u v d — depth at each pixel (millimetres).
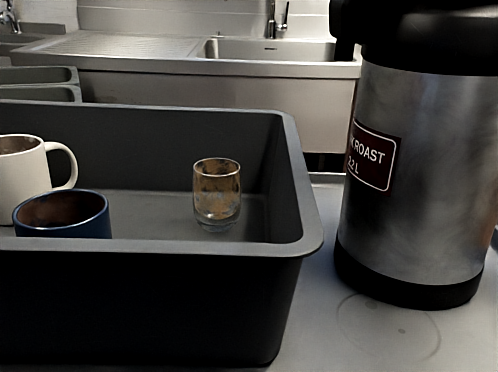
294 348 406
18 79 1399
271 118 628
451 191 400
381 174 422
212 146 645
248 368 385
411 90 379
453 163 389
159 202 644
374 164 426
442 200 405
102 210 419
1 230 567
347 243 488
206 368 384
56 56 1492
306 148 1617
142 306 348
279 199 515
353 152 456
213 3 2018
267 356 379
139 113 631
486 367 397
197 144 644
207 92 1535
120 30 2067
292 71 1492
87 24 2060
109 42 1806
